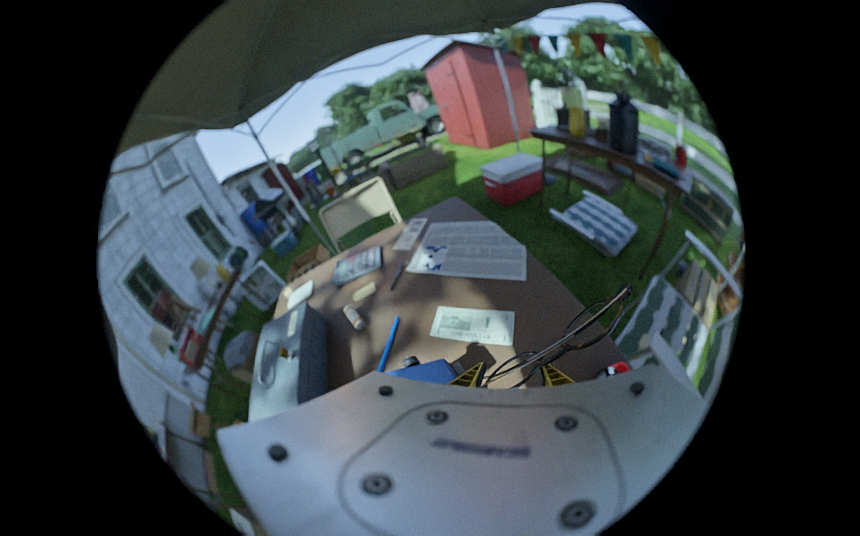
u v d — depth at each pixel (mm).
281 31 323
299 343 326
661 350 143
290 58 617
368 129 5382
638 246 833
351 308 442
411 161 2773
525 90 2422
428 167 2911
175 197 1443
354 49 862
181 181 1576
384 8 463
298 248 2897
